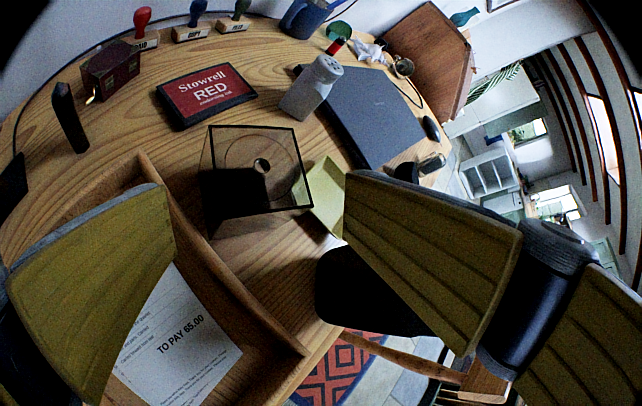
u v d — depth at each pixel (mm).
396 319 157
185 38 195
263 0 263
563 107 1591
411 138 443
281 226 249
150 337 143
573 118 1465
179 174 192
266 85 274
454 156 3022
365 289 191
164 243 55
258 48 280
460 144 3548
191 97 193
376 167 335
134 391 118
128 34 146
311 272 260
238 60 254
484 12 574
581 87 738
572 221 1869
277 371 187
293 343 182
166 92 176
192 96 194
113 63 112
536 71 1864
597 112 704
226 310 191
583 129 1245
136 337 135
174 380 144
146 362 134
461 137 3807
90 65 92
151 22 156
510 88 1822
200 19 227
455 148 3203
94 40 98
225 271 163
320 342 247
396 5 447
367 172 63
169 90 178
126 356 124
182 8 175
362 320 186
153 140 177
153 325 147
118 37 134
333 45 359
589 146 1271
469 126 2644
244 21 244
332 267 238
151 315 148
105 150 143
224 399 166
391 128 399
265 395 164
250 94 240
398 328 153
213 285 189
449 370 288
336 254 236
